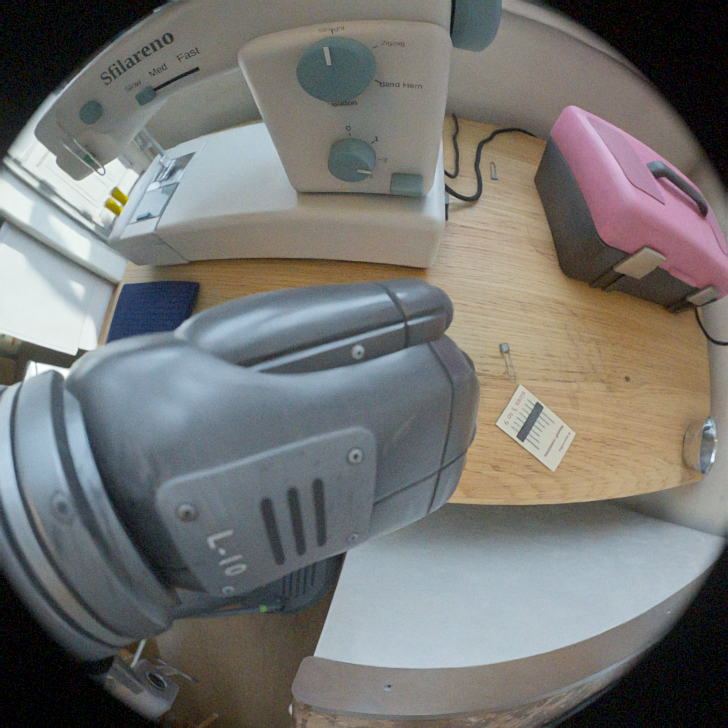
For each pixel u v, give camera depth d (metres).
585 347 0.233
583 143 0.145
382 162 0.152
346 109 0.112
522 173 0.277
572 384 0.229
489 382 0.239
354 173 0.150
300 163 0.159
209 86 0.270
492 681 0.073
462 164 0.286
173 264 0.301
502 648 0.103
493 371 0.241
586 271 0.219
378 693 0.075
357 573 0.220
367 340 0.056
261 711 0.696
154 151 0.405
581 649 0.072
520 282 0.252
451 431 0.068
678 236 0.108
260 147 0.220
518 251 0.258
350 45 0.064
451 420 0.067
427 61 0.073
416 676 0.088
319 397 0.050
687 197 0.108
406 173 0.159
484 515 0.415
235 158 0.221
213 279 0.288
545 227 0.260
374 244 0.223
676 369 0.209
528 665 0.078
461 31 0.061
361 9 0.051
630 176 0.115
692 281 0.137
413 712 0.059
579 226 0.193
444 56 0.069
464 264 0.261
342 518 0.053
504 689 0.063
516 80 0.213
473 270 0.259
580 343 0.235
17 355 1.408
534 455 0.221
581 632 0.090
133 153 0.377
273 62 0.078
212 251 0.257
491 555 0.261
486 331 0.247
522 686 0.061
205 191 0.215
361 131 0.128
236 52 0.073
